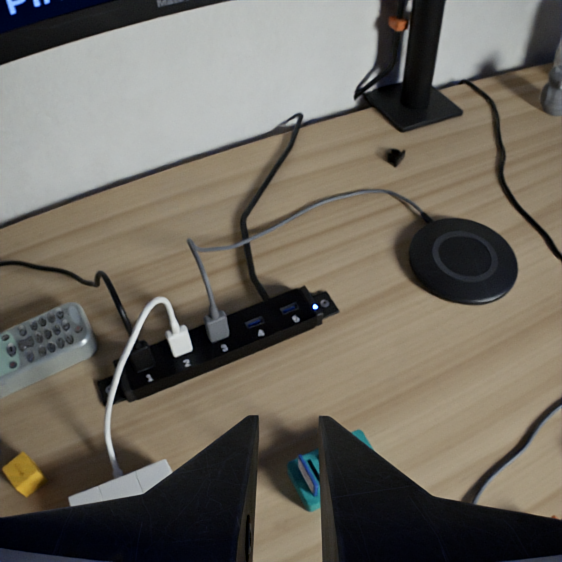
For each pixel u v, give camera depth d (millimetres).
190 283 478
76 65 473
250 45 540
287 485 365
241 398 408
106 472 372
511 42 695
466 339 435
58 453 380
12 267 496
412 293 466
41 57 451
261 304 443
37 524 75
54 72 468
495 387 406
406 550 72
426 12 530
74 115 509
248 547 88
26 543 71
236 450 107
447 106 630
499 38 680
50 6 290
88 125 524
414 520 79
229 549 72
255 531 345
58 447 383
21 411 402
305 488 348
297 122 614
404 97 622
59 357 411
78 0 296
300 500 358
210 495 87
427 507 82
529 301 457
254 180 561
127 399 402
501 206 531
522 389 404
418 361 424
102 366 427
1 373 397
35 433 390
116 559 70
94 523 76
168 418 398
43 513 78
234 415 399
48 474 370
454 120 625
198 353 415
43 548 70
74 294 474
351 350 432
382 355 428
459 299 449
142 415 400
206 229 519
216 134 604
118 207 542
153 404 406
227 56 538
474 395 403
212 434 390
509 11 651
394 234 509
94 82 494
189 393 411
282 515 352
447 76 692
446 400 401
